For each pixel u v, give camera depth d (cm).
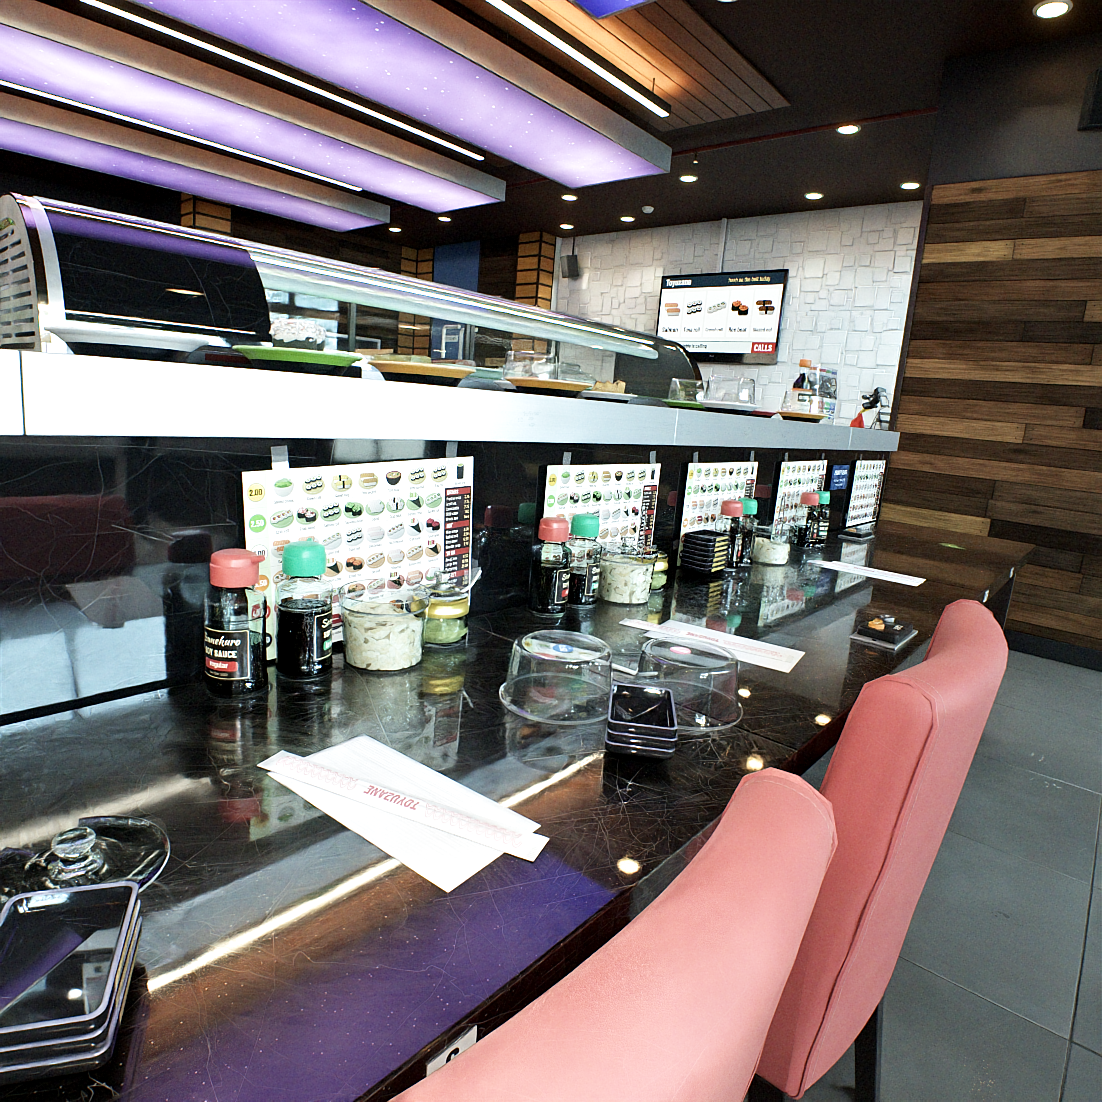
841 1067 111.4
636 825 53.7
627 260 754.1
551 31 324.9
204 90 386.8
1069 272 319.8
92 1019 28.5
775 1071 69.7
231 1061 31.5
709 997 25.5
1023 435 340.7
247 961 37.5
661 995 24.8
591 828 52.8
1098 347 315.9
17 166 646.0
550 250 800.4
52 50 341.4
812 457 195.2
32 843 45.0
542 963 39.7
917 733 58.0
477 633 95.2
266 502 74.9
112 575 65.4
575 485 114.9
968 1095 106.9
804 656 96.5
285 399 73.2
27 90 422.5
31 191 685.6
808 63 362.3
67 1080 29.5
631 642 96.7
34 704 62.2
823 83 382.6
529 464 107.0
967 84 337.5
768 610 118.9
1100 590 325.5
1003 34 312.7
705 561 137.8
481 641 92.2
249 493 73.2
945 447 365.0
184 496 69.1
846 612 121.7
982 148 337.0
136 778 53.8
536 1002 25.0
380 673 78.9
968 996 127.5
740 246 665.5
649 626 103.2
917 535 224.3
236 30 316.1
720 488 154.1
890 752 59.4
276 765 57.2
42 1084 29.2
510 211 711.5
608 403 115.7
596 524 109.5
